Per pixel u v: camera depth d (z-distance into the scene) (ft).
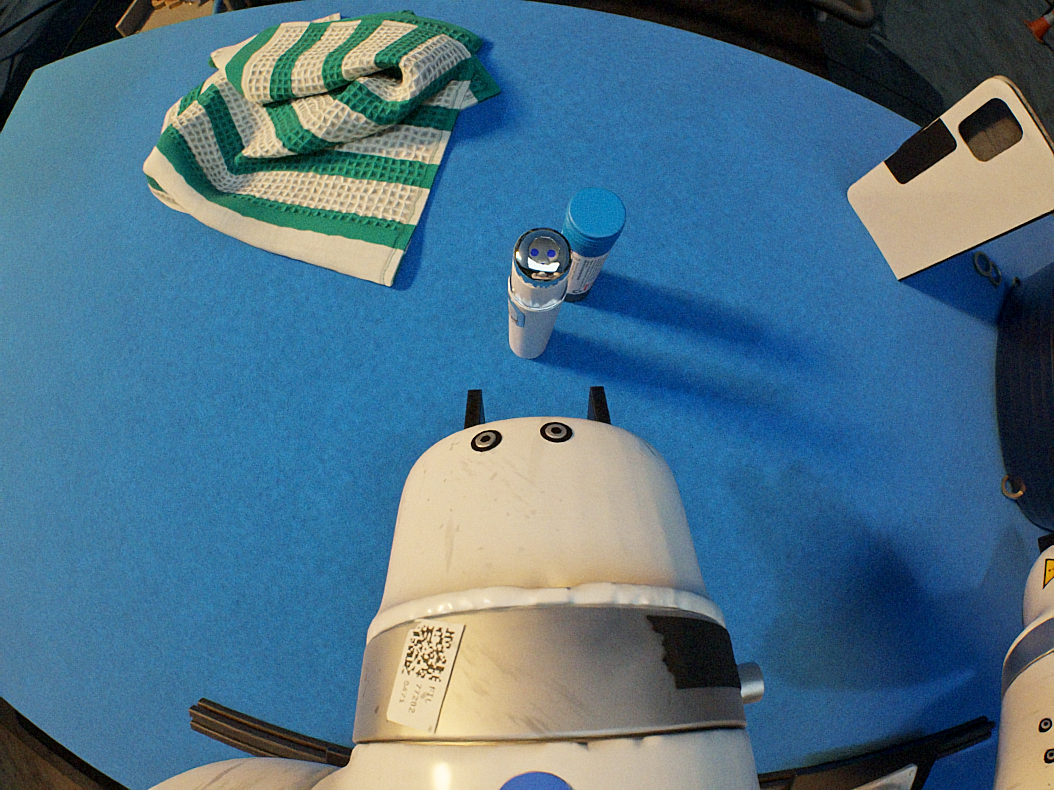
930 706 0.838
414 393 0.885
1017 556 0.887
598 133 0.952
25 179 0.913
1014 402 0.820
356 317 0.896
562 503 0.304
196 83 0.950
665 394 0.899
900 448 0.905
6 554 0.799
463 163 0.935
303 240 0.874
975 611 0.868
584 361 0.900
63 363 0.864
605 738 0.169
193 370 0.875
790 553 0.875
